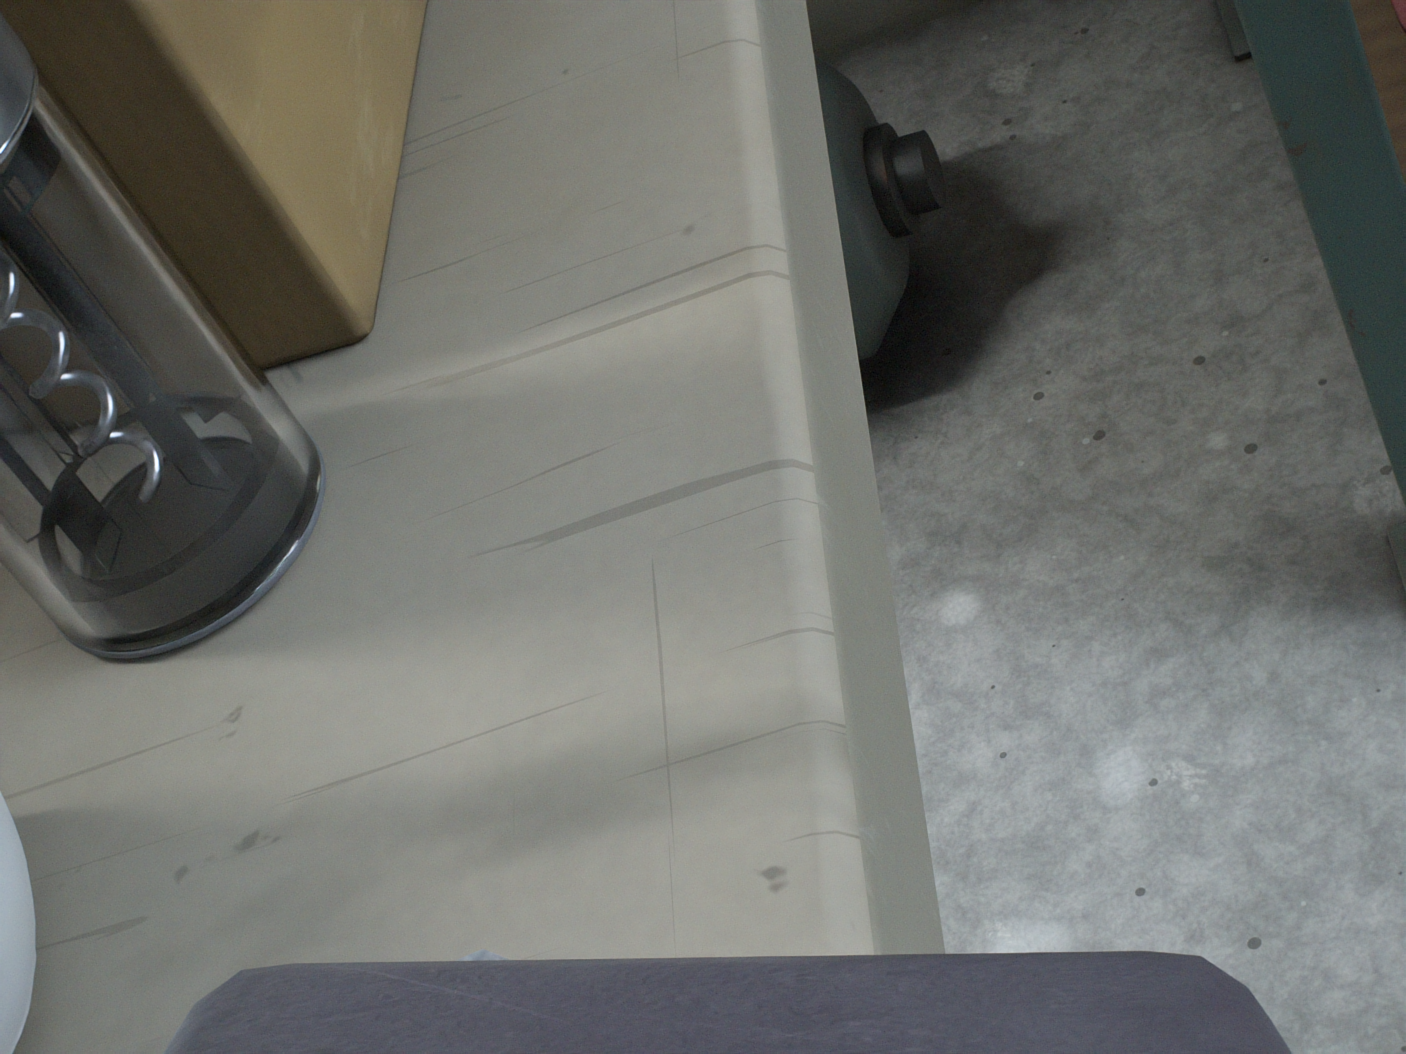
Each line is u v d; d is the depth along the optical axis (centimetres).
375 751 38.9
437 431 42.8
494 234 45.5
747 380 40.8
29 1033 38.1
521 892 36.2
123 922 38.7
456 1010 7.7
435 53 49.6
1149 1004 7.7
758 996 7.8
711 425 40.5
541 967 8.1
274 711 40.3
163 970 37.8
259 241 43.3
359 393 44.2
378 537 41.8
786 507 38.8
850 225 143.6
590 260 44.1
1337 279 115.2
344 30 46.5
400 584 40.9
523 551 40.3
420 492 42.1
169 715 41.1
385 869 37.4
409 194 47.2
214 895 38.4
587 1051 7.4
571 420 41.8
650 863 35.6
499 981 8.0
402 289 45.5
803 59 49.8
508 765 37.7
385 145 47.0
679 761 36.5
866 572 40.3
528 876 36.3
